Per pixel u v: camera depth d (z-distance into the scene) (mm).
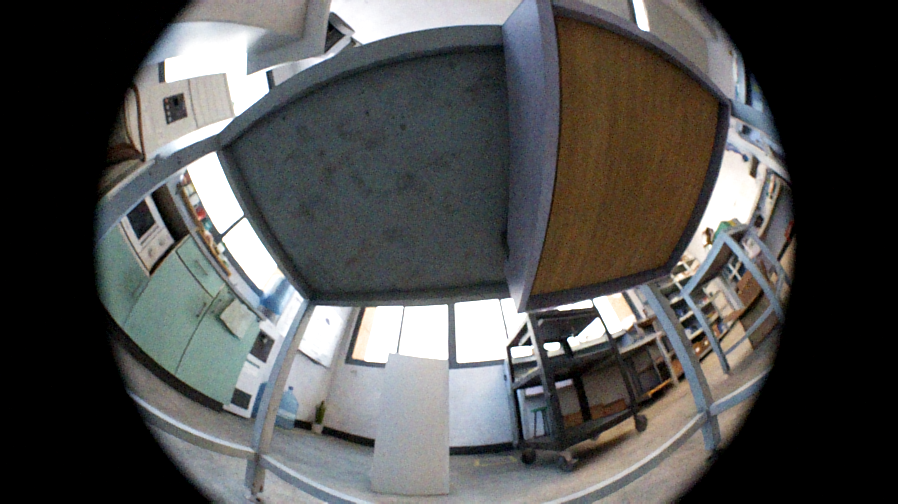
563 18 96
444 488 437
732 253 440
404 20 1446
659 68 93
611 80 130
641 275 344
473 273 520
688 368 185
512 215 339
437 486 443
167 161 107
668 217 237
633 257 302
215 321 632
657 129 150
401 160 339
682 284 2081
